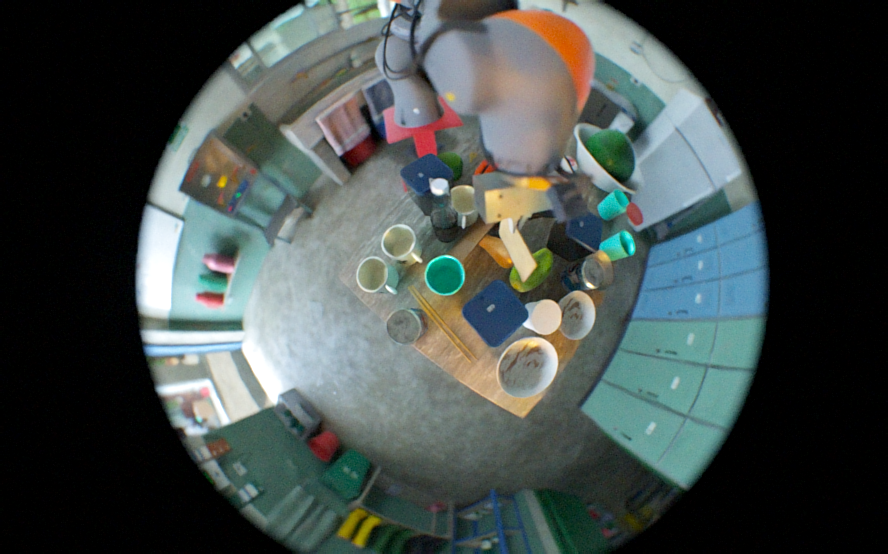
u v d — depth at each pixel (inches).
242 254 38.22
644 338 30.75
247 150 19.98
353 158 50.10
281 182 40.24
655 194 28.86
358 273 14.97
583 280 13.21
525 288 15.29
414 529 16.39
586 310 15.53
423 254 18.00
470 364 16.42
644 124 22.11
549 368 14.57
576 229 13.39
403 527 16.51
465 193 16.89
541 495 30.32
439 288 17.40
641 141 25.85
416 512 28.44
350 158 49.57
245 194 23.71
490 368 16.30
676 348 18.08
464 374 16.29
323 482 22.00
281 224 36.54
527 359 16.14
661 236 43.90
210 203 13.38
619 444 24.85
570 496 28.62
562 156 5.77
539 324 13.56
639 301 39.83
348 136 35.96
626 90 16.53
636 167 15.04
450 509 29.77
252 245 41.55
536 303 14.07
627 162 12.28
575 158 19.61
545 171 6.46
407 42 7.74
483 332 12.51
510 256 15.11
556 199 5.66
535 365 15.80
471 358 16.50
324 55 14.27
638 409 19.36
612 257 15.83
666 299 27.96
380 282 17.49
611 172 14.51
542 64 2.13
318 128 27.92
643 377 23.98
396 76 13.88
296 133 23.65
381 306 17.40
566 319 16.53
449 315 17.13
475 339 16.75
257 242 43.41
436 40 2.10
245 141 17.20
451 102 4.50
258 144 22.36
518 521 19.65
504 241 14.62
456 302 17.28
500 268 17.61
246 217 33.56
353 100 27.31
